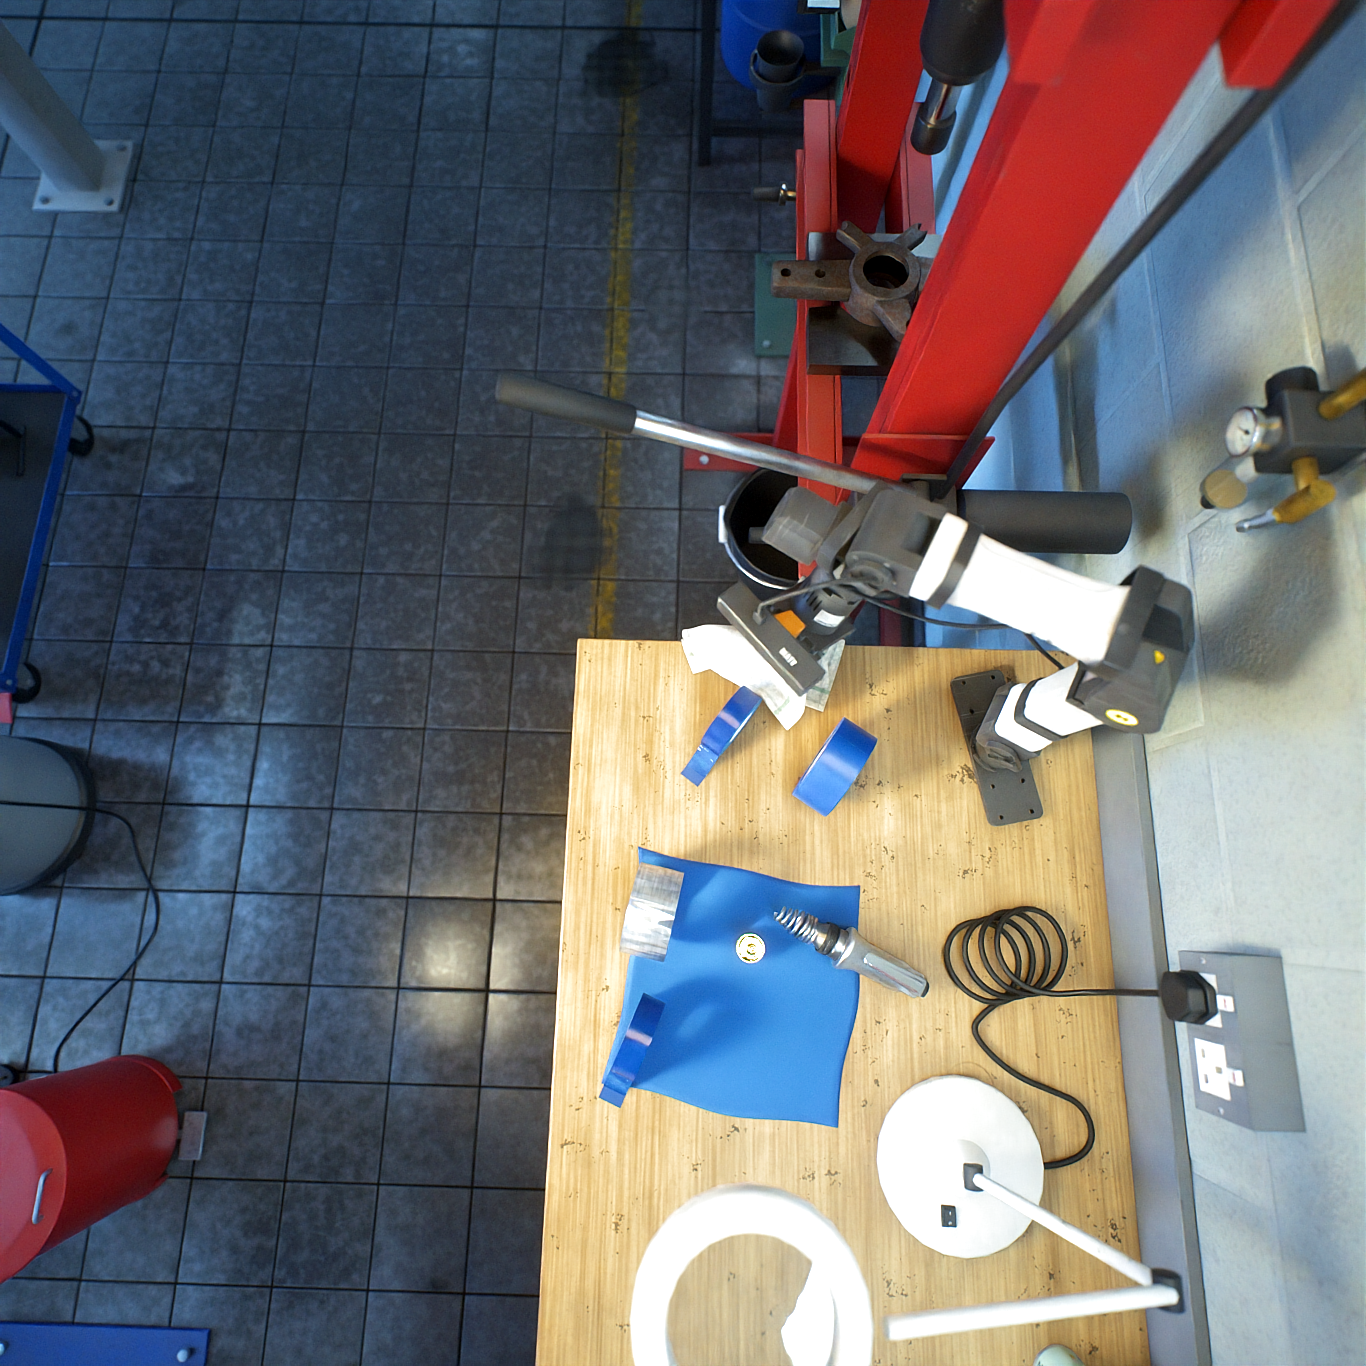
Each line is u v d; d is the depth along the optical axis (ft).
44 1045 6.188
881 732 3.753
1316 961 2.471
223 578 7.083
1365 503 2.329
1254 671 2.766
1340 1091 2.361
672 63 8.415
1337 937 2.389
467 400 7.493
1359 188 2.382
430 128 8.226
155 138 8.203
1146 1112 3.227
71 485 7.296
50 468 6.717
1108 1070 3.410
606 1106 3.381
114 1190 5.299
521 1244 5.867
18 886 6.183
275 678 6.869
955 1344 3.177
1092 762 3.718
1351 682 2.363
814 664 2.699
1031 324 2.443
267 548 7.149
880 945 3.531
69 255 7.874
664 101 8.300
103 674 6.883
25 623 6.502
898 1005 3.473
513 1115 6.068
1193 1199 3.005
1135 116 1.797
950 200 6.253
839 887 3.586
